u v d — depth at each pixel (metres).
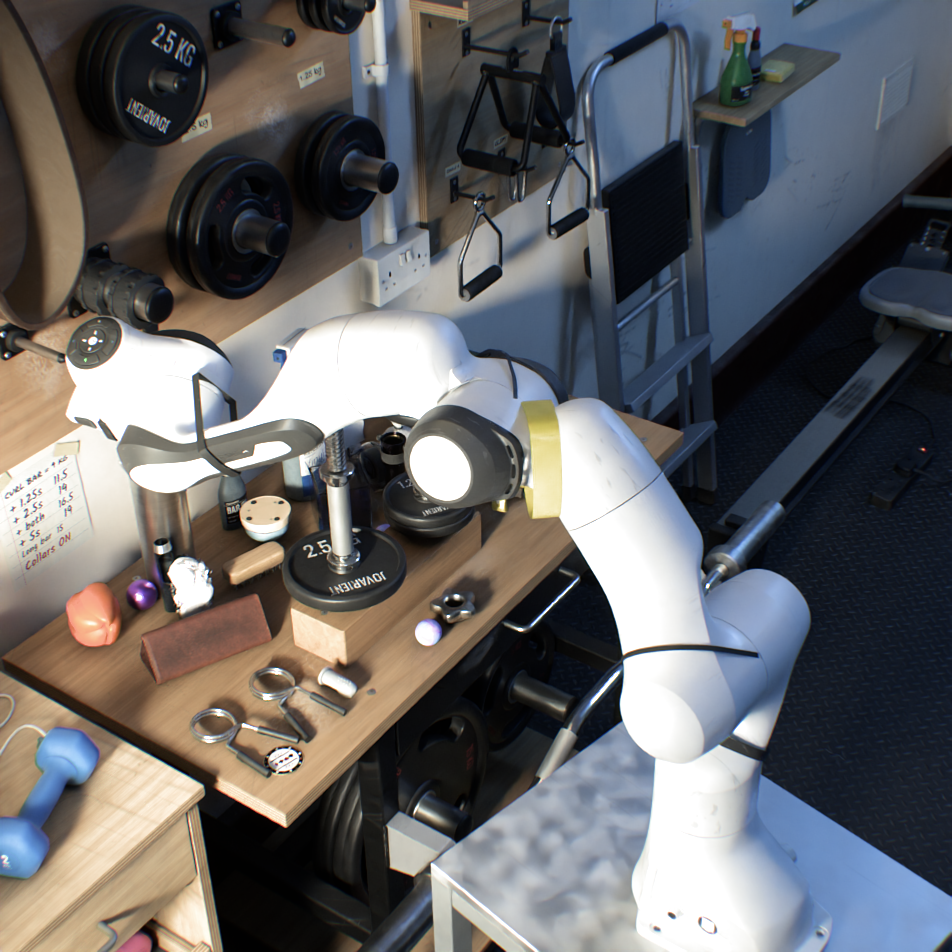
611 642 3.305
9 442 1.937
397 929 1.876
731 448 3.939
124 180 1.961
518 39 2.639
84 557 2.150
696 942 1.595
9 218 1.822
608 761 1.832
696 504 3.732
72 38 1.817
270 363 2.369
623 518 1.416
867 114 4.328
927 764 2.976
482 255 2.801
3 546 2.008
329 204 2.226
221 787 1.821
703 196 3.551
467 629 2.032
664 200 3.224
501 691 2.618
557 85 2.635
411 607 2.063
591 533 1.432
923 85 4.675
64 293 1.785
